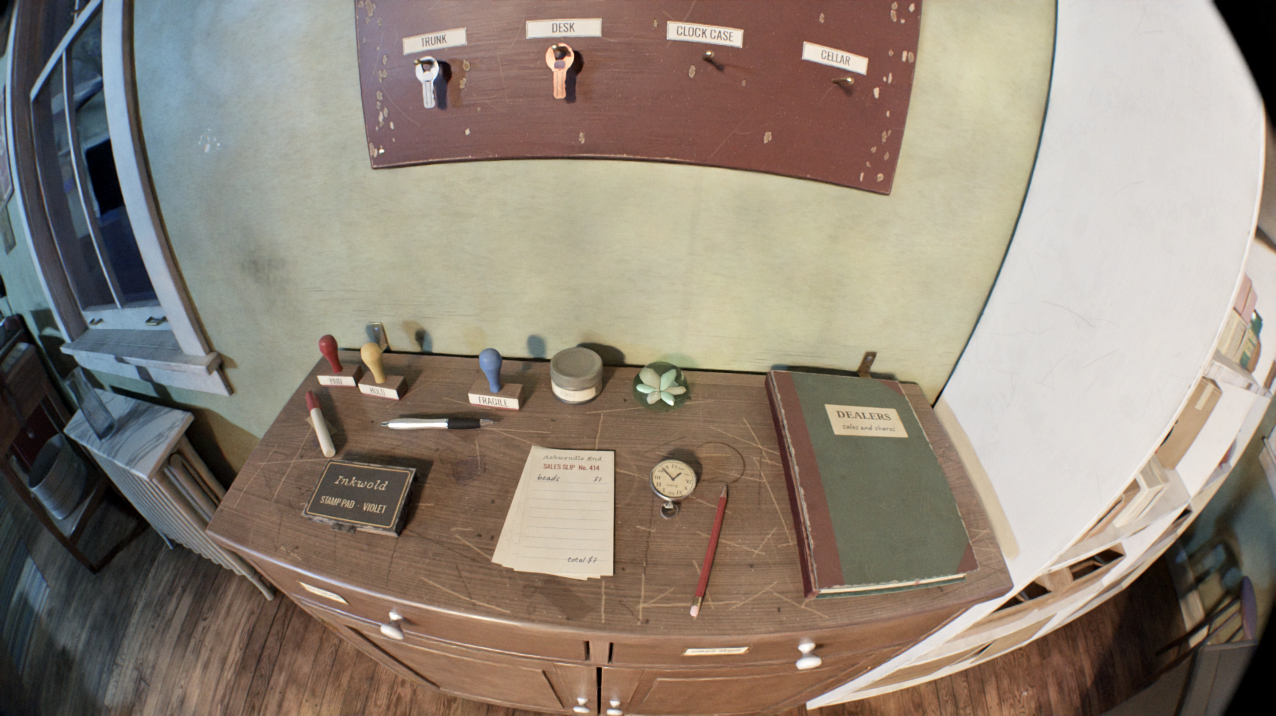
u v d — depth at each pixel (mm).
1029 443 365
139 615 744
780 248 471
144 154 373
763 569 353
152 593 836
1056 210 307
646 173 431
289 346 613
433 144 401
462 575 342
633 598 334
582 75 355
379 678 880
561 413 502
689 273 502
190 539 862
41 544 657
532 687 581
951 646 554
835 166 387
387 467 410
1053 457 320
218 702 658
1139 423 195
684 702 612
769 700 633
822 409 479
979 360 477
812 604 322
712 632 309
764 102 357
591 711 730
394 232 485
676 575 351
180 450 714
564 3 309
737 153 393
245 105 362
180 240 482
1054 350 331
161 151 378
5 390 384
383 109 373
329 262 513
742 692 553
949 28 273
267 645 865
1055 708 576
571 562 357
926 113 344
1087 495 256
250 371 660
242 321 585
